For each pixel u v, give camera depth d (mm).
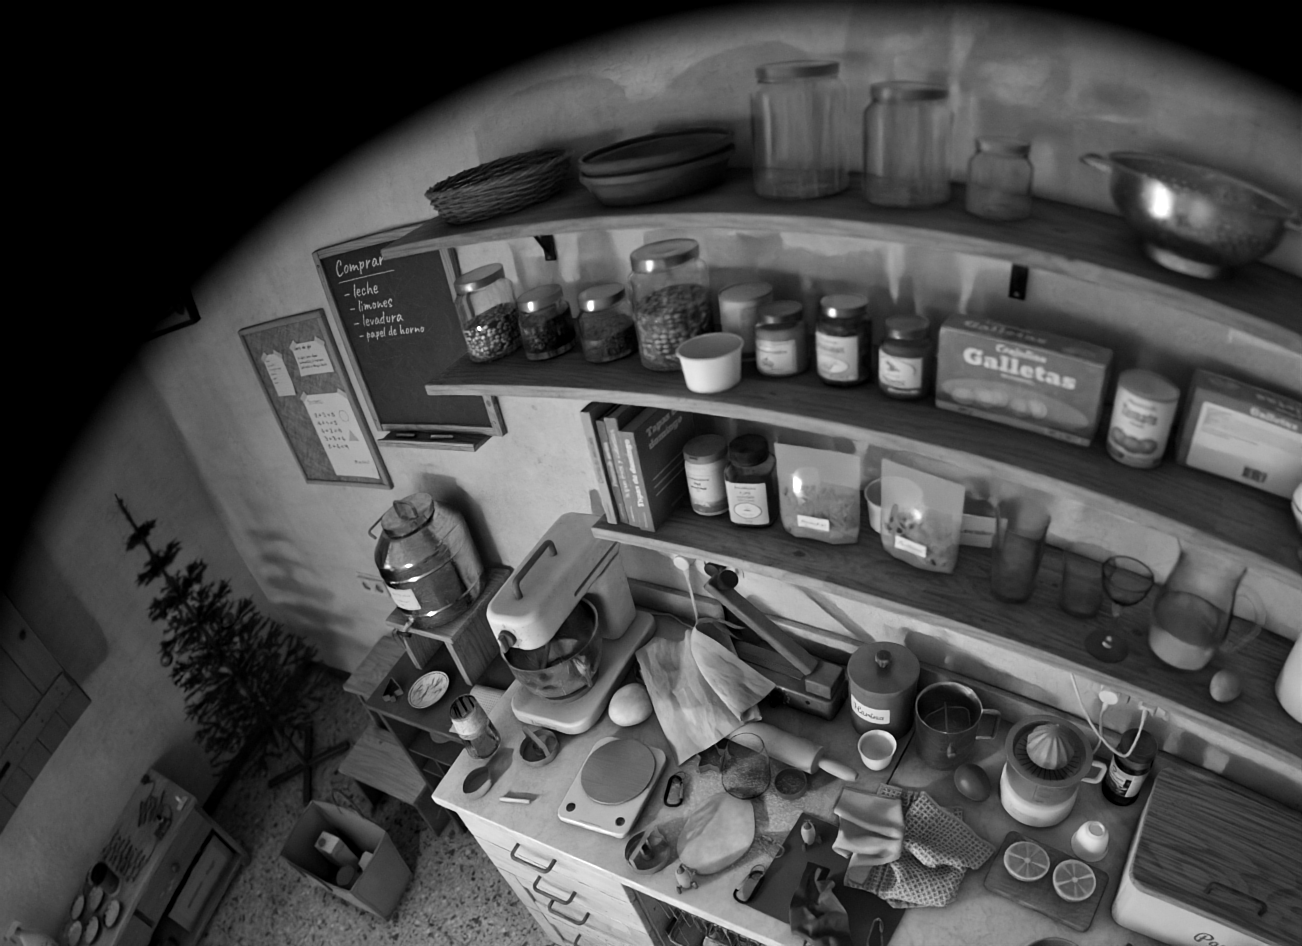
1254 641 1189
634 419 1095
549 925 2202
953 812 1574
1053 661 1171
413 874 2556
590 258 988
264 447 1660
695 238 921
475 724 1536
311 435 1558
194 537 2020
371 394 1381
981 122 639
